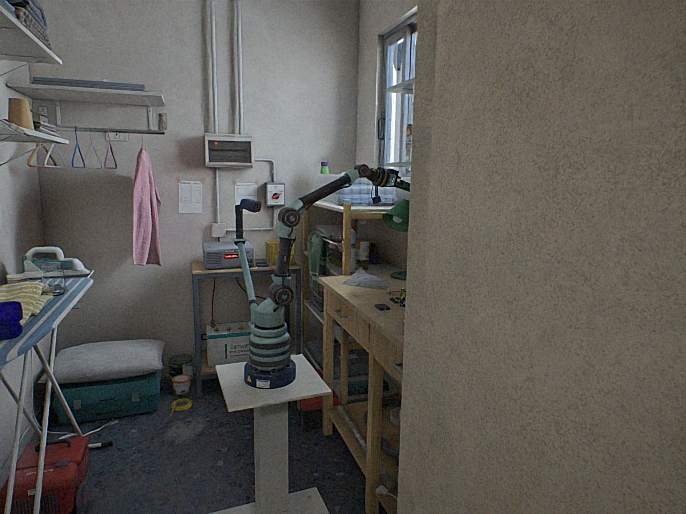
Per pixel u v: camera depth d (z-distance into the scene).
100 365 2.524
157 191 2.845
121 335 2.989
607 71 0.383
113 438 2.384
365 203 2.564
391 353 1.567
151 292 3.004
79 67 2.672
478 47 0.547
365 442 2.060
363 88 3.115
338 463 2.206
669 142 0.336
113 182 2.827
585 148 0.407
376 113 2.940
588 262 0.409
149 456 2.237
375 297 1.957
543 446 0.471
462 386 0.608
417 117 0.801
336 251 2.725
